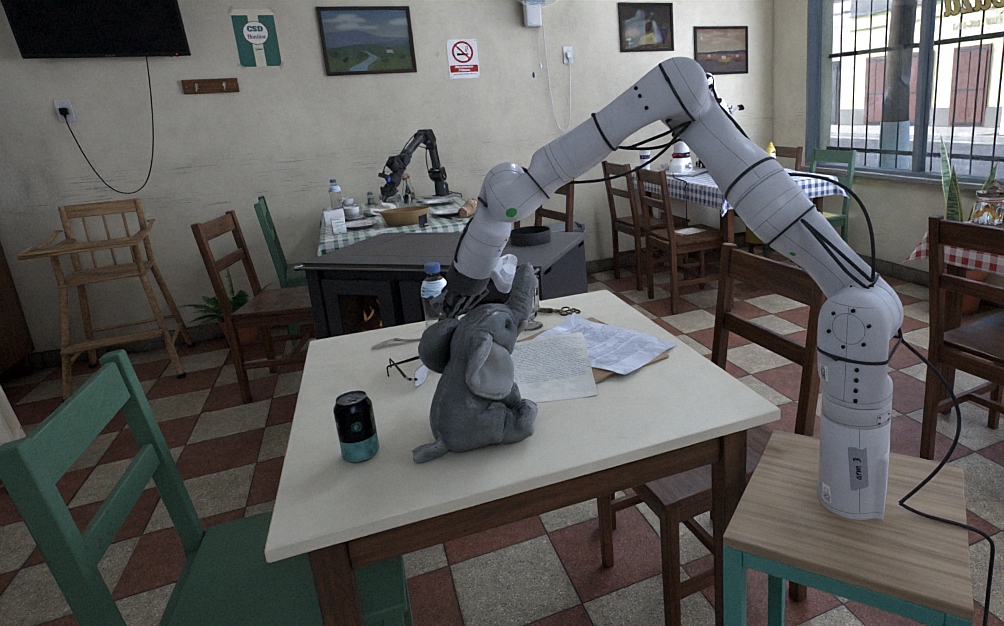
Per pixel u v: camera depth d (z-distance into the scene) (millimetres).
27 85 3187
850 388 801
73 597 875
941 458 2098
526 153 4290
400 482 895
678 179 3971
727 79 4791
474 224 1009
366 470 931
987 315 3342
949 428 2277
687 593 1372
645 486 1338
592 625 1519
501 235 1009
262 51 3552
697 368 1211
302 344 3049
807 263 864
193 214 3586
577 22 4238
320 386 1236
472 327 952
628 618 1531
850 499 838
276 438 2519
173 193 3526
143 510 2098
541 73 4215
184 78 3434
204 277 3675
